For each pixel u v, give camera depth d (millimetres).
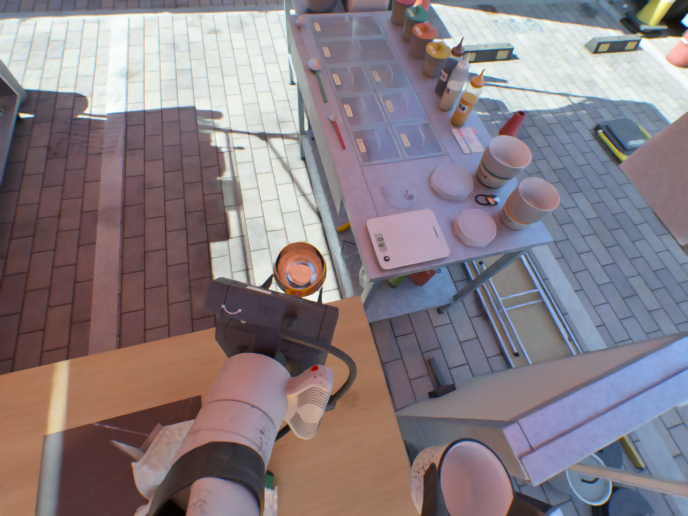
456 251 942
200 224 1861
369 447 664
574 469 1118
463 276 1883
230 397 259
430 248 917
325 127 1112
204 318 1628
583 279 1956
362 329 771
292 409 303
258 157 2124
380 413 694
